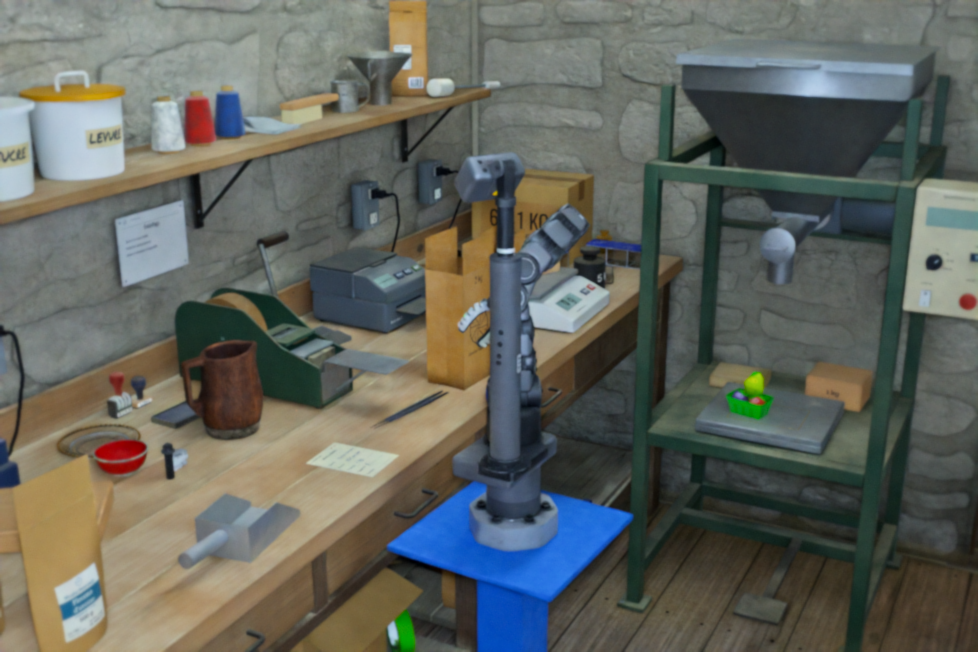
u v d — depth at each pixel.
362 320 2.948
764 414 3.116
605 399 3.932
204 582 1.808
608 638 3.179
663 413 3.258
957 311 2.669
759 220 3.502
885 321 2.752
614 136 3.647
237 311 2.487
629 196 3.676
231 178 2.772
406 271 3.002
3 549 1.891
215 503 1.929
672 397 3.369
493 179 1.819
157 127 2.347
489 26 3.735
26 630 1.684
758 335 3.623
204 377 2.293
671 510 3.589
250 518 2.004
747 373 3.457
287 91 2.918
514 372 1.902
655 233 2.958
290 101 2.747
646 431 3.139
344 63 3.128
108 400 2.415
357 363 2.418
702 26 3.418
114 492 2.103
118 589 1.790
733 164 3.489
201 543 1.805
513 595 2.120
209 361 2.271
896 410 3.275
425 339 2.900
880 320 3.428
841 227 3.314
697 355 3.728
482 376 2.631
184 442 2.309
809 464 2.948
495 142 3.844
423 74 3.200
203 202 2.693
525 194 3.510
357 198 3.232
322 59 3.038
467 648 2.759
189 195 2.651
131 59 2.426
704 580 3.467
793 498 3.665
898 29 3.167
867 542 2.938
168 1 2.499
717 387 3.443
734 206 3.525
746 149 2.978
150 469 2.194
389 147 3.411
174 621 1.705
